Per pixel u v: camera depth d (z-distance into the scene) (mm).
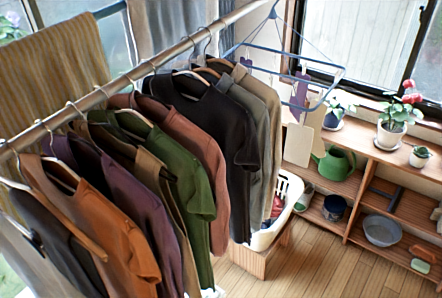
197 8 1541
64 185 860
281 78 2217
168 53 940
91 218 820
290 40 2106
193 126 926
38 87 1078
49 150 953
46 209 815
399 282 2149
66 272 1022
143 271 839
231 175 1216
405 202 2044
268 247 2017
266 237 1865
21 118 1071
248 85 1142
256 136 1072
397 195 2069
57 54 1089
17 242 738
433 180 1695
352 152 2051
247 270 2228
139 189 786
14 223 659
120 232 766
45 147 964
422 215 1972
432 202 2037
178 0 1438
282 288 2147
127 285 1033
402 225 2306
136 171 887
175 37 1523
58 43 1080
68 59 1136
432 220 1945
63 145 889
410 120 1749
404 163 1771
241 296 2120
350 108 1859
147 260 814
